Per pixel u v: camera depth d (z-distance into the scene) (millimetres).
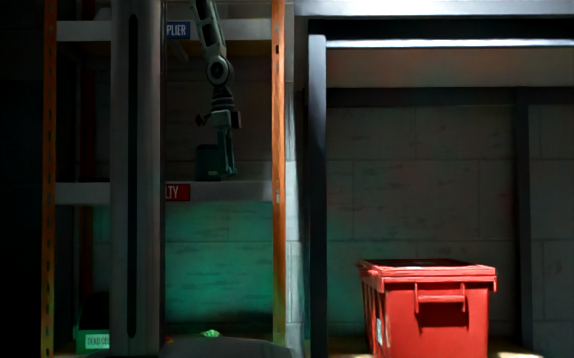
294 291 2138
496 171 2159
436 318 1552
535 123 2167
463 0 1367
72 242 2130
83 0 2144
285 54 2172
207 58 1650
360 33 1392
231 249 2142
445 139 2163
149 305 1329
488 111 2168
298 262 2142
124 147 1334
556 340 2137
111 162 1345
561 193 2158
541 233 2151
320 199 1369
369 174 2156
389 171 2157
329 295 2138
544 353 2135
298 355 2129
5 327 3305
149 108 1346
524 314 2078
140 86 1343
